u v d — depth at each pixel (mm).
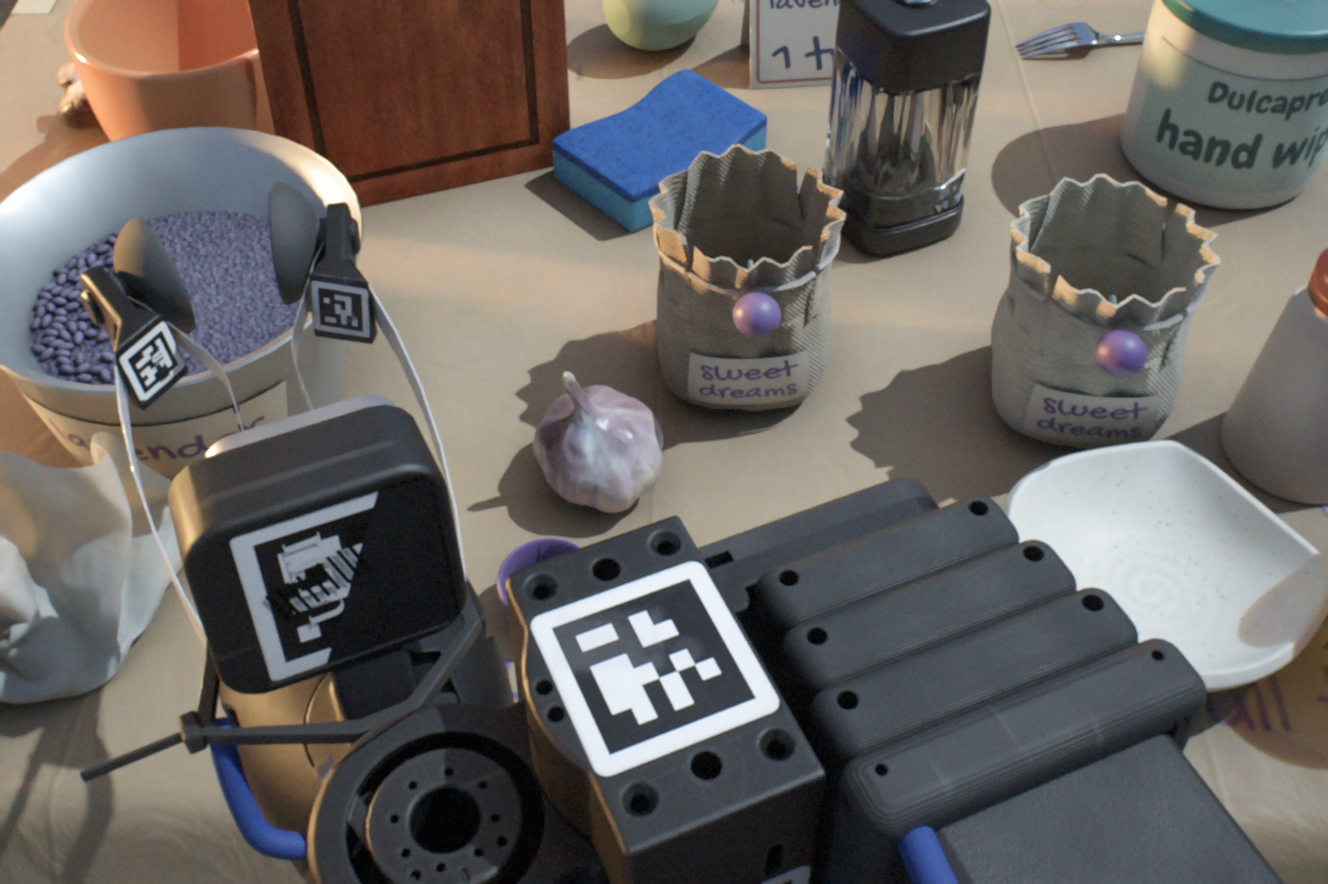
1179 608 588
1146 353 589
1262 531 594
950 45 685
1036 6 930
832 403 688
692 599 242
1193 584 596
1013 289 646
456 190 810
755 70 867
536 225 787
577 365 710
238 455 303
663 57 899
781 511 642
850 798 218
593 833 230
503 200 803
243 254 692
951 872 210
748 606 253
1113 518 616
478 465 666
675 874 219
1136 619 584
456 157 803
